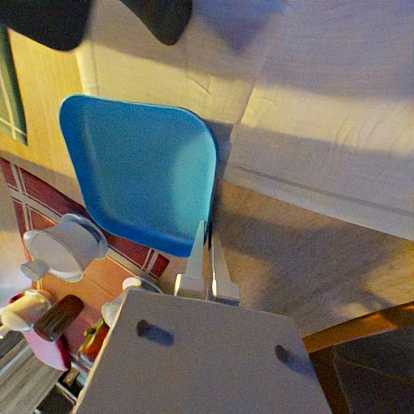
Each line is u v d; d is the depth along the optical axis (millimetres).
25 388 3895
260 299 222
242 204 172
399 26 100
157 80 149
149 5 96
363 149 122
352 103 114
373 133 117
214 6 118
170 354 85
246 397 79
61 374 3720
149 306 99
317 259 170
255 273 206
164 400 75
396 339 1027
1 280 591
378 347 1090
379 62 105
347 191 135
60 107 168
